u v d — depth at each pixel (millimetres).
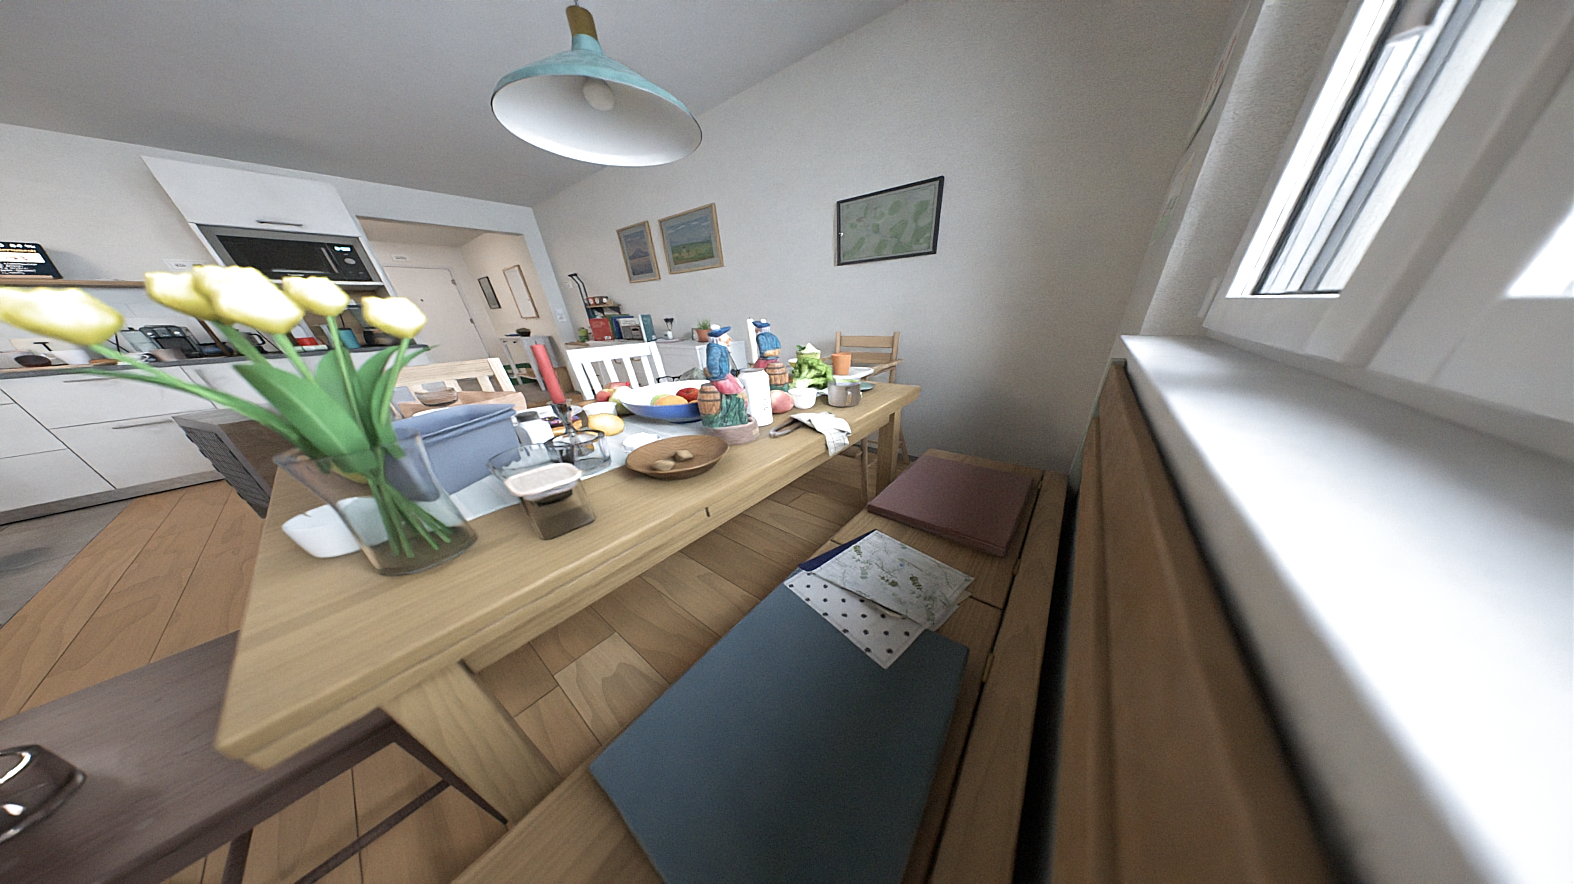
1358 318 294
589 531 447
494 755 414
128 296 2052
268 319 264
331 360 373
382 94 1635
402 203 2757
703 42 1400
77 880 333
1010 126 1223
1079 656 325
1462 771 63
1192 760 129
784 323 2140
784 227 1884
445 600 345
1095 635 308
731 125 1830
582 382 1547
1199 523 248
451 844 598
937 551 723
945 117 1315
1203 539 236
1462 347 208
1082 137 1136
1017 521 771
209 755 428
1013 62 1159
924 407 1825
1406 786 64
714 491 536
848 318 1877
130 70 1425
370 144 2078
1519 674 78
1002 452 1683
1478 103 245
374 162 2307
